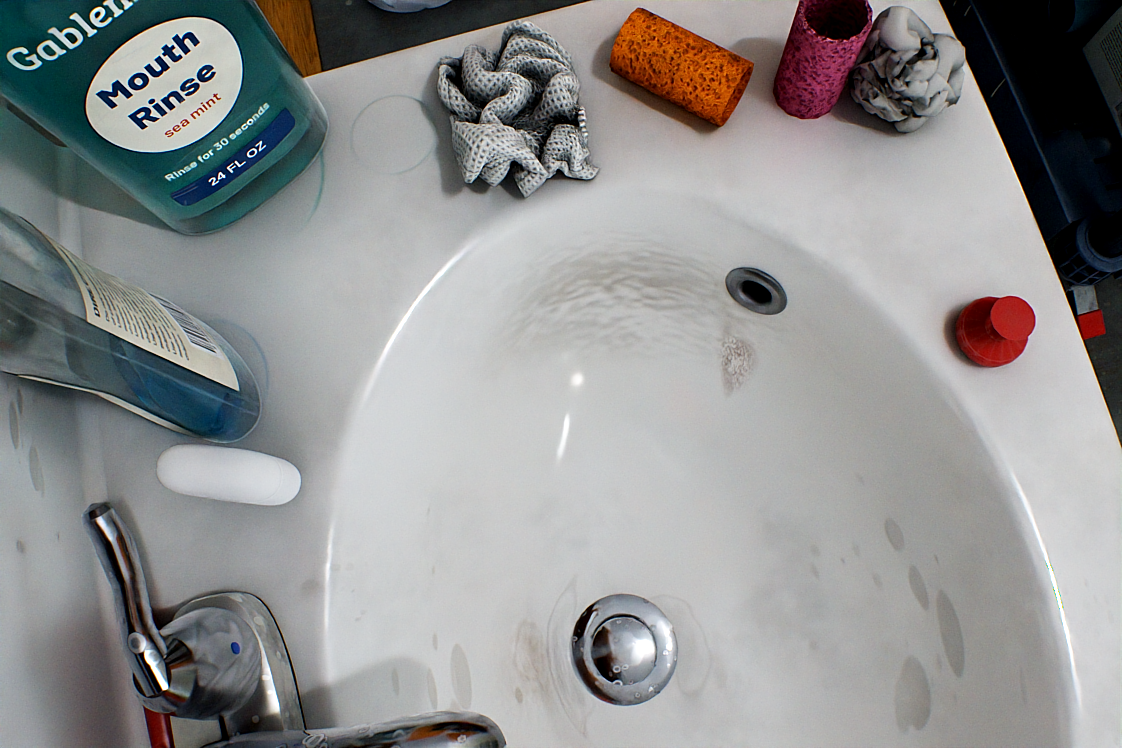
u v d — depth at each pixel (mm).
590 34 401
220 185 359
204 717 308
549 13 406
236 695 312
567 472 478
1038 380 353
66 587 331
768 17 397
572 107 369
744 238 386
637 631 462
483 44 404
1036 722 338
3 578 295
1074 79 982
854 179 377
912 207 372
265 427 371
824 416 424
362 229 388
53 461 345
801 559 459
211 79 306
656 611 475
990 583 361
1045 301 360
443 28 1299
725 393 456
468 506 443
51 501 336
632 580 480
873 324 371
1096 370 1122
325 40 1309
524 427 460
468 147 346
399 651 389
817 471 442
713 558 475
